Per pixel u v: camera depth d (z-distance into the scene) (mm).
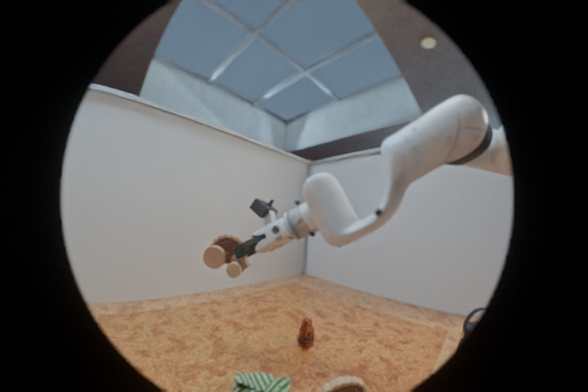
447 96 2073
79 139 636
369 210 1220
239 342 598
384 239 1132
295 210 461
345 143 3851
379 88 3148
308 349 589
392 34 1429
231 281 1100
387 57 2593
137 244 791
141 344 496
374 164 1232
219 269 1054
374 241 1173
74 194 628
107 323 541
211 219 1033
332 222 342
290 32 2365
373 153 1245
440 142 262
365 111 3300
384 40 1506
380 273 1120
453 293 841
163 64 2842
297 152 4575
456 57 1466
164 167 879
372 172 1235
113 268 719
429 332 673
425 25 1245
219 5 1958
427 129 270
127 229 767
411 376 437
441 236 922
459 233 865
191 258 953
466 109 241
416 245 1003
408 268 1015
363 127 3297
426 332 676
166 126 885
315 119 4108
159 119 862
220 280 1055
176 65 2989
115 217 737
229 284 1091
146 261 812
